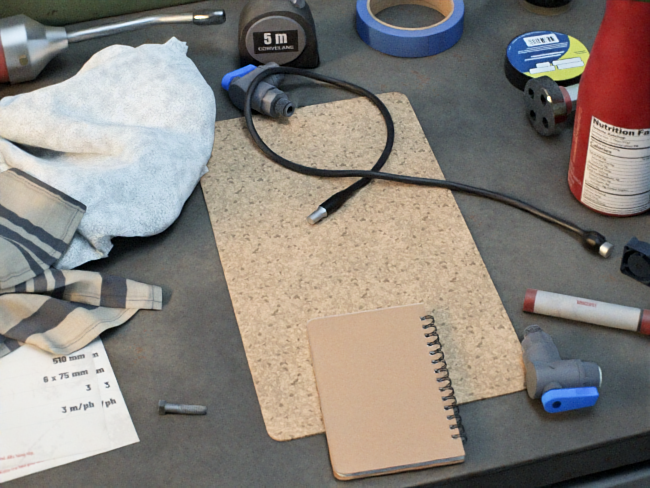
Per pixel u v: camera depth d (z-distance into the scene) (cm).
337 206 108.4
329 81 120.0
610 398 94.6
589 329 99.4
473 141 114.9
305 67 122.4
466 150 114.1
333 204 108.1
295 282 103.3
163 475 90.9
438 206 108.9
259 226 107.7
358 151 113.9
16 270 99.3
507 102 118.6
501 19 127.7
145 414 94.7
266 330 99.9
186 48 117.4
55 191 104.2
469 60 123.1
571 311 99.0
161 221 105.6
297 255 105.3
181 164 108.2
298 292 102.5
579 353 97.7
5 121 109.0
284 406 94.7
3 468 91.3
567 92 113.6
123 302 101.7
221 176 112.1
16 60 118.6
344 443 91.3
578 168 106.9
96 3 128.0
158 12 129.8
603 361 97.1
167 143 108.6
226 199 110.1
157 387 96.5
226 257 105.4
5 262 98.6
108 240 103.7
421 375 95.3
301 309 101.3
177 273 104.5
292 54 121.0
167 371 97.5
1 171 109.3
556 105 111.8
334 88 120.5
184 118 111.9
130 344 99.4
